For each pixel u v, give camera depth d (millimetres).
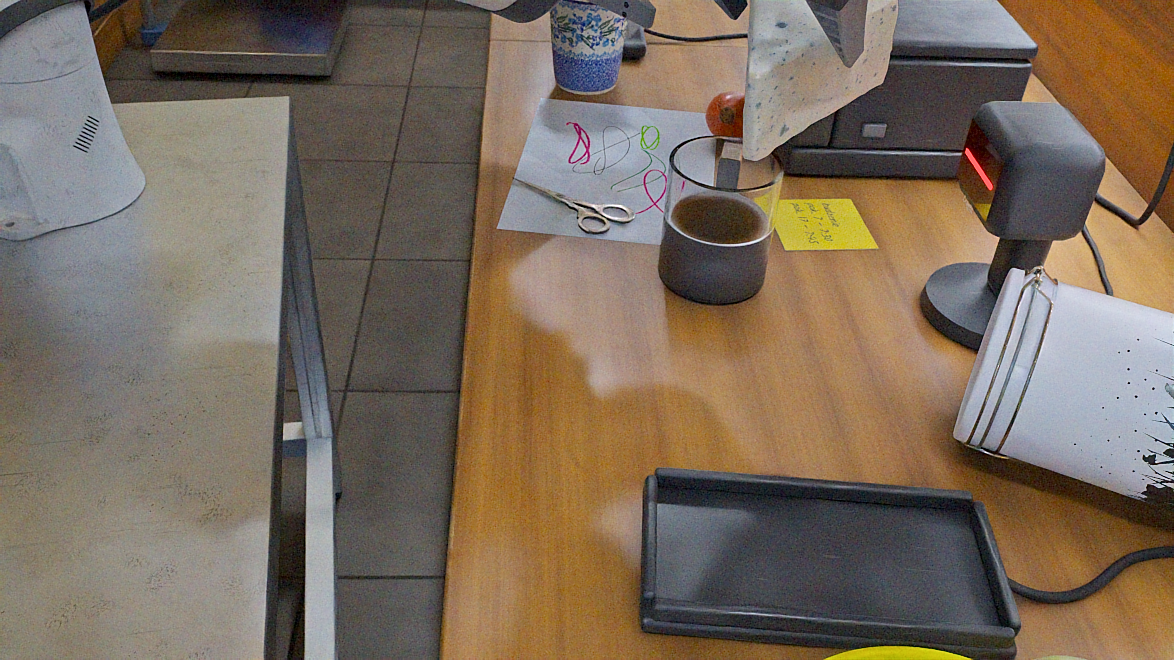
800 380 713
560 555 585
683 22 1201
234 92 2698
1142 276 832
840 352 738
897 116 894
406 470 1682
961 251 848
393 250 2168
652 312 765
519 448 649
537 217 859
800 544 580
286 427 1547
